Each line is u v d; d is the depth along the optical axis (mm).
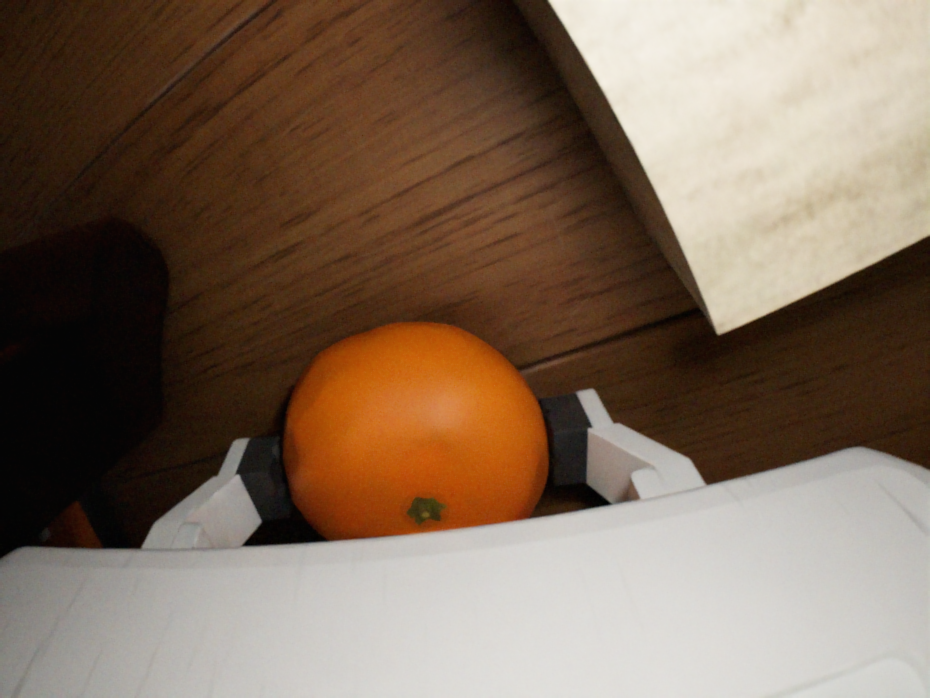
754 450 123
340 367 113
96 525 232
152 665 68
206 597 79
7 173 172
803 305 104
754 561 61
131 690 64
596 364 129
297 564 82
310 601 75
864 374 104
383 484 106
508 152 115
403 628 68
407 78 115
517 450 106
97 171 157
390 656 64
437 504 108
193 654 69
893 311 96
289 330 157
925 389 99
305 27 117
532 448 109
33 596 83
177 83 137
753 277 50
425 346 112
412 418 104
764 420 119
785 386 114
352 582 77
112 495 240
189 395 186
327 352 123
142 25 130
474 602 69
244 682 64
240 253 151
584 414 115
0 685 65
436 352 110
